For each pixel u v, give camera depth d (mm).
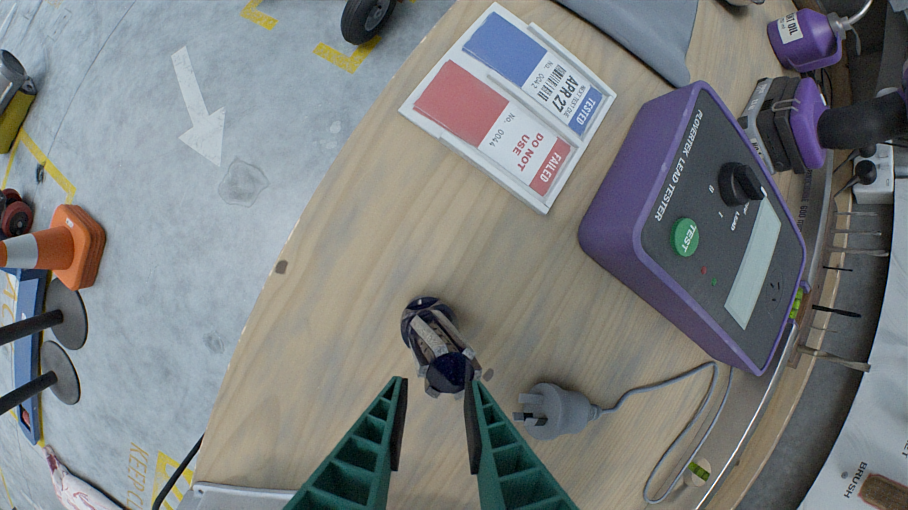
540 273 217
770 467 274
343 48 979
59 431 674
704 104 177
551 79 205
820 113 184
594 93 214
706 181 180
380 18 932
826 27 205
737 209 190
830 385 256
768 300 211
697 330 215
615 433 247
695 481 297
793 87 216
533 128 204
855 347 242
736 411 254
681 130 168
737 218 189
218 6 834
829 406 243
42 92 591
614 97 213
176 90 832
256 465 176
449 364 113
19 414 517
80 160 723
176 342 892
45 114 619
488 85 196
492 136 197
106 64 712
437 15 1047
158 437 864
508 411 219
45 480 576
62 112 659
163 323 876
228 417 171
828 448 213
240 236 943
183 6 788
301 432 184
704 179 179
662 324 249
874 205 271
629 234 166
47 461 559
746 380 262
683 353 260
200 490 161
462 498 216
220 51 863
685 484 254
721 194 183
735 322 198
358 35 861
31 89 532
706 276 184
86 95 697
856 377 223
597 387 237
